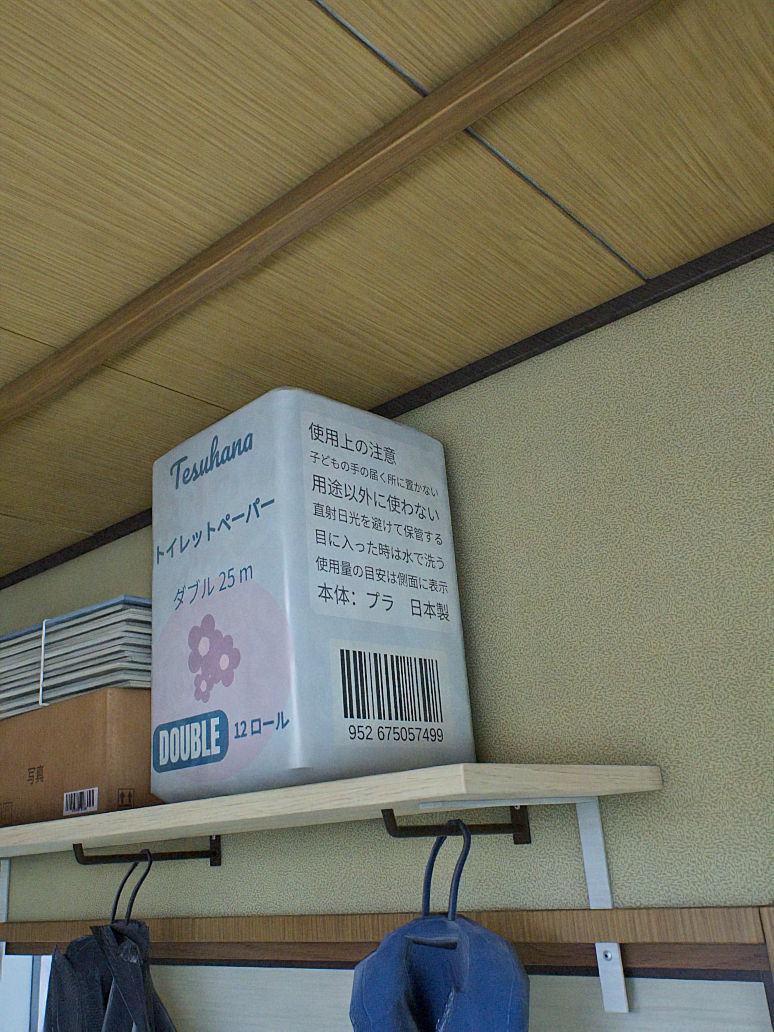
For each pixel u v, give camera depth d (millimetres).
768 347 775
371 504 836
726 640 749
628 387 853
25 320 828
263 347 903
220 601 806
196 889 1097
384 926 900
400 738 779
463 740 833
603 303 875
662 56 601
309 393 831
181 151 645
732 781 724
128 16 540
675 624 779
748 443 769
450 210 728
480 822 864
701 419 800
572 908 789
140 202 692
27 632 1029
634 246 796
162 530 894
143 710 923
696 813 737
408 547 855
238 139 639
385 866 925
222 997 1062
